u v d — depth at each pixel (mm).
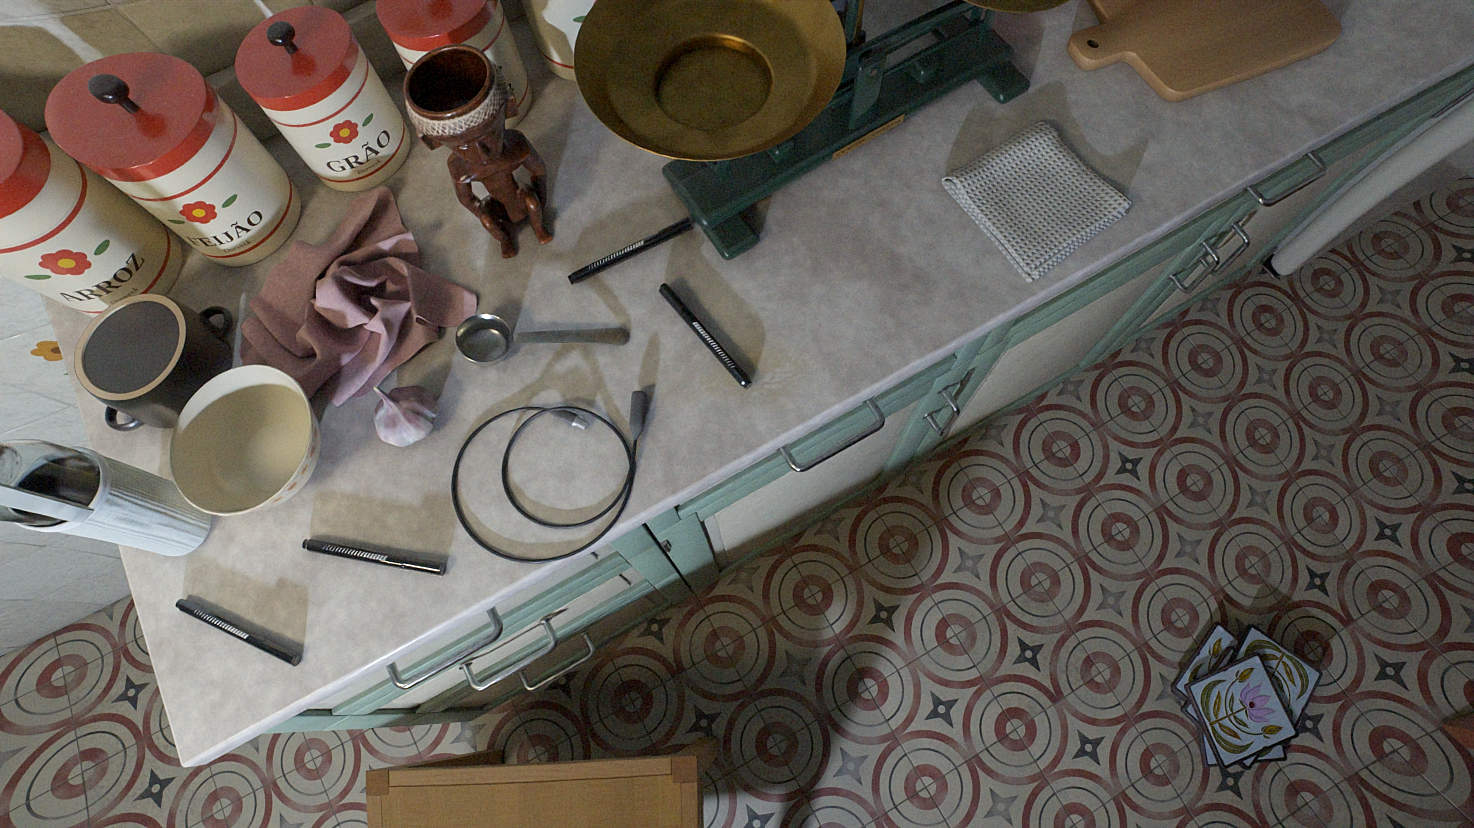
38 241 675
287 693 668
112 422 735
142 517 630
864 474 1305
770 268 789
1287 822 1387
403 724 1095
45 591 1423
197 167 678
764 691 1493
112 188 731
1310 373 1669
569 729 1481
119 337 711
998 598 1537
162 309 719
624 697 1497
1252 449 1618
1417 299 1719
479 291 790
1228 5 867
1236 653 1413
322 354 725
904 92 818
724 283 785
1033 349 1134
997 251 788
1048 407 1660
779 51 656
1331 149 1024
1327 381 1662
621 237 805
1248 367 1677
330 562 705
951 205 807
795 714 1479
